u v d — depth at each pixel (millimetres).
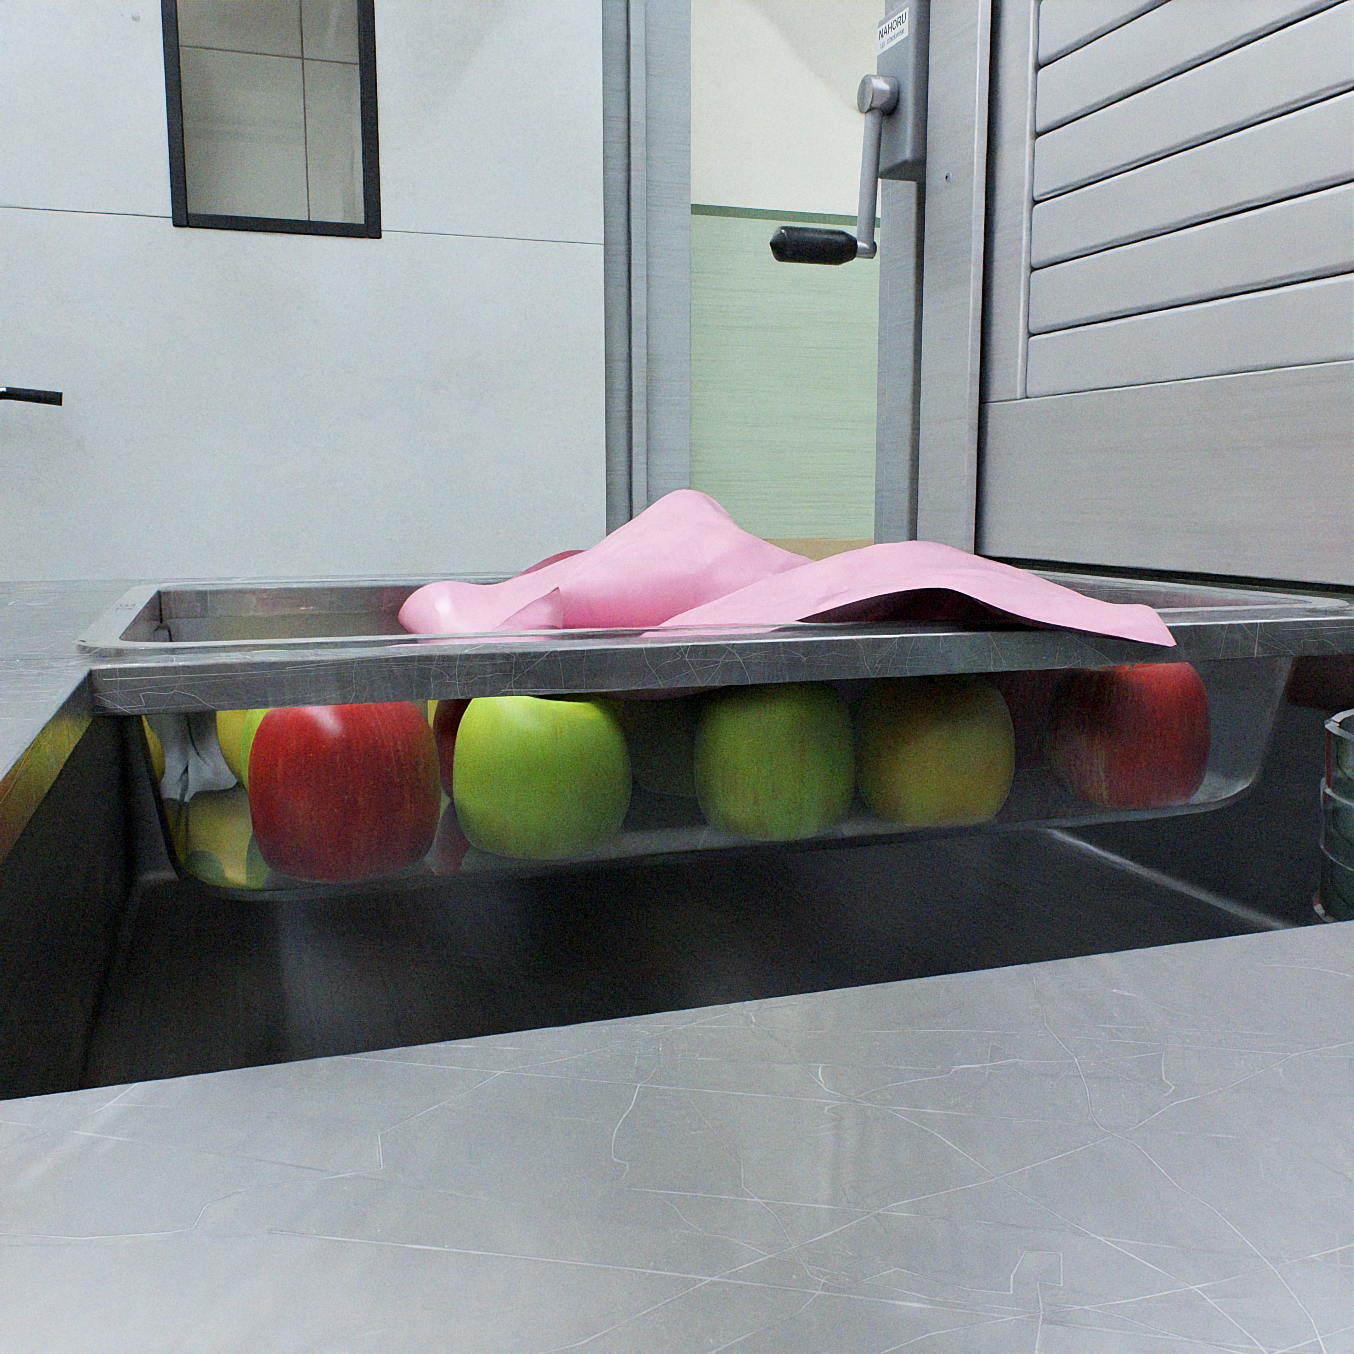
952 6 936
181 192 1798
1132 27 783
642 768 628
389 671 422
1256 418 696
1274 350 688
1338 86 642
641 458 2100
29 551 1799
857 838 821
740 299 2302
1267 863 659
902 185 1105
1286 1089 113
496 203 1938
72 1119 108
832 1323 81
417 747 493
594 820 514
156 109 1777
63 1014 443
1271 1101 111
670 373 2109
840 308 2365
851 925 656
